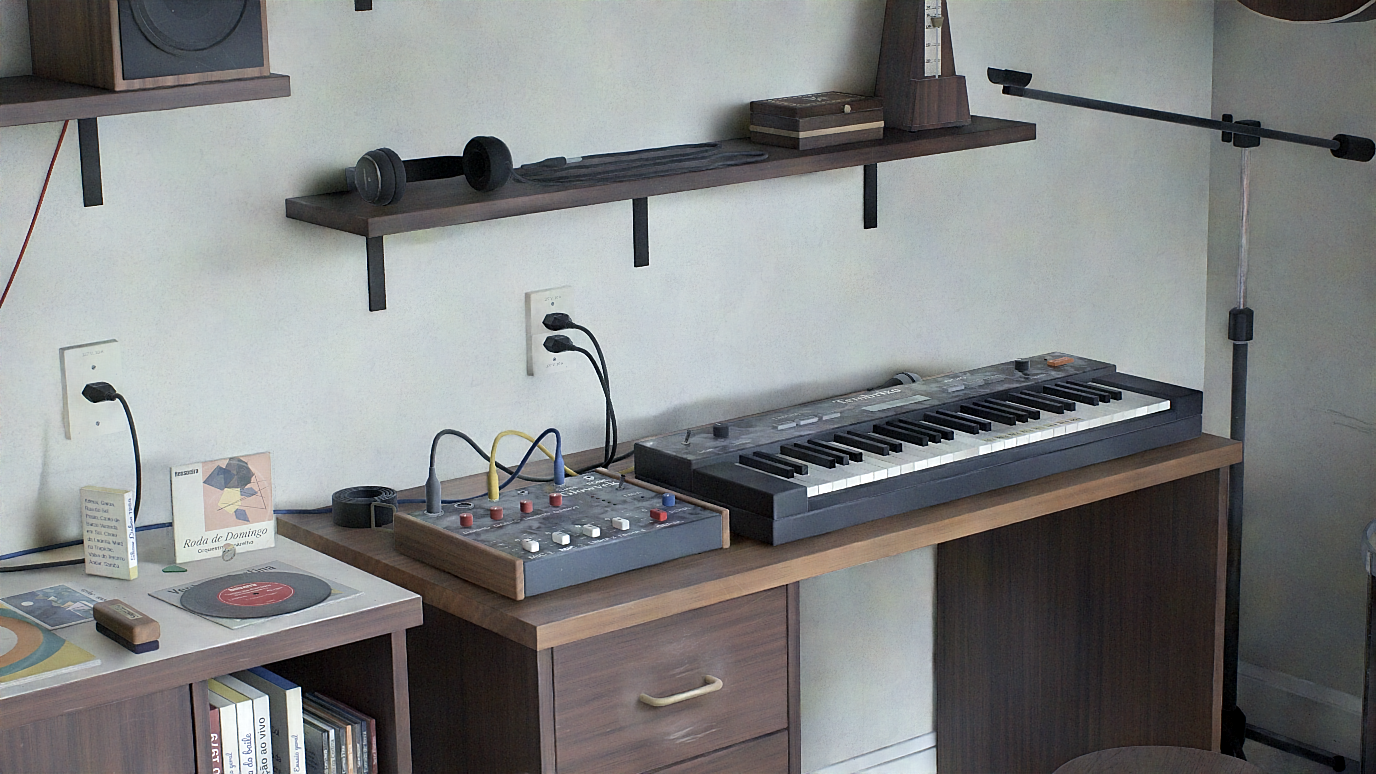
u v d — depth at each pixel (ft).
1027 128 12.938
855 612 13.795
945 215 13.700
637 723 10.383
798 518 10.843
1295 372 14.683
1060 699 13.454
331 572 10.409
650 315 12.593
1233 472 13.548
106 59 9.788
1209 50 14.759
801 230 13.097
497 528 10.613
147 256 10.882
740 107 12.715
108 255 10.771
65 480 10.827
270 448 11.409
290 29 11.113
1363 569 14.531
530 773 10.188
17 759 9.233
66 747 9.345
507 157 11.156
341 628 9.901
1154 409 12.166
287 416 11.434
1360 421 14.383
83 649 9.501
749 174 11.881
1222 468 12.367
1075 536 13.180
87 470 10.881
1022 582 13.536
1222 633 12.583
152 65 9.837
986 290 13.985
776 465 11.107
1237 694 15.345
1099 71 14.233
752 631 10.681
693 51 12.477
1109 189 14.446
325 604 10.007
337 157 11.364
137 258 10.855
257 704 9.957
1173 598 12.723
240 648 9.640
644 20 12.265
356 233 10.755
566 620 10.007
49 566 10.529
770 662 10.773
